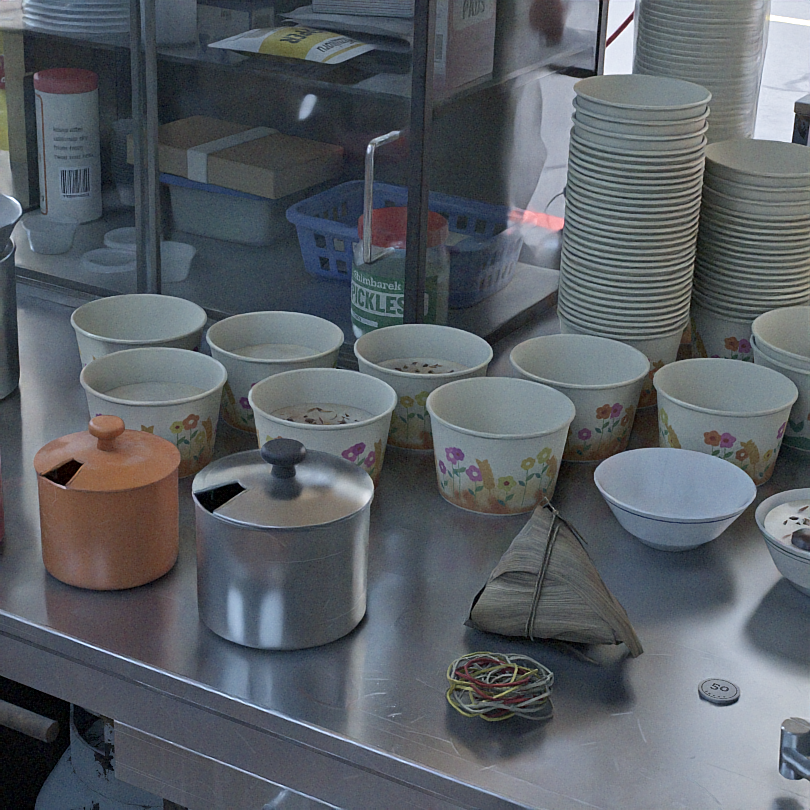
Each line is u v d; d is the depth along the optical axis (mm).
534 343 1617
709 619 1320
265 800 1199
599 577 1248
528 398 1527
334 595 1249
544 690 1200
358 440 1444
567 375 1639
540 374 1629
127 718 1233
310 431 1430
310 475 1263
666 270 1611
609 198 1585
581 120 1593
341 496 1246
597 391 1526
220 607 1254
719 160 1723
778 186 1631
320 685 1219
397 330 1635
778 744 1174
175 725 1211
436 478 1523
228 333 1638
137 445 1337
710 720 1197
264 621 1242
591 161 1585
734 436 1492
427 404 1472
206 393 1477
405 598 1333
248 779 1201
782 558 1336
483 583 1358
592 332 1638
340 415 1522
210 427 1507
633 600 1342
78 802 1576
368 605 1321
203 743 1203
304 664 1243
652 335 1634
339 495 1246
